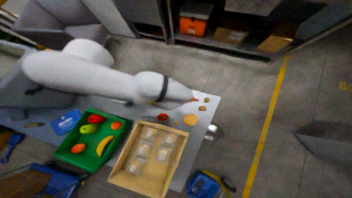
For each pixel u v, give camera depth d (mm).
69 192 1080
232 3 869
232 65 1556
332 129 1066
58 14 1150
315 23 1220
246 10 891
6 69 618
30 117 610
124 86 165
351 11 1036
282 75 1477
